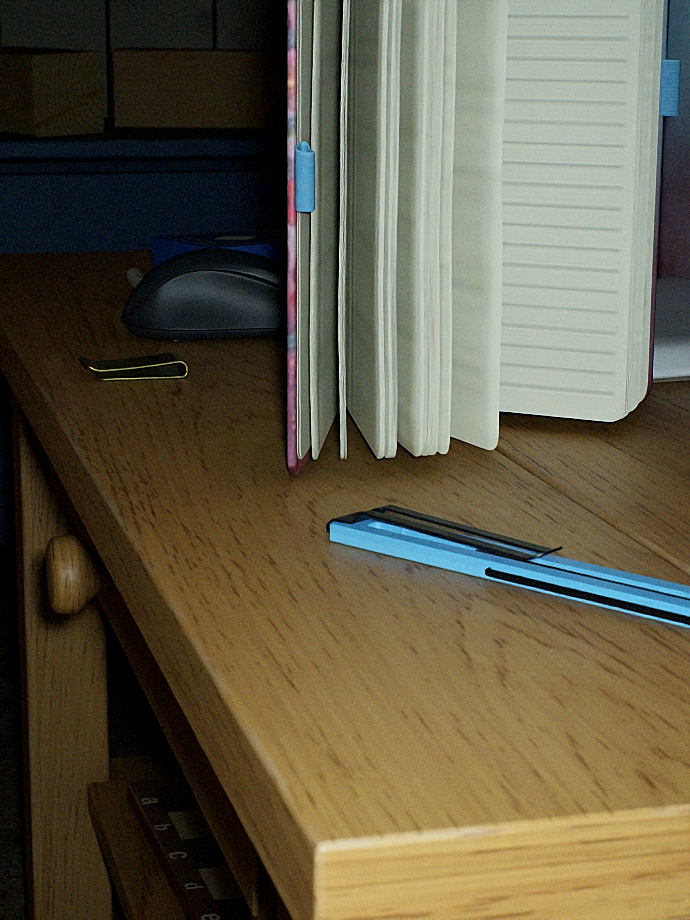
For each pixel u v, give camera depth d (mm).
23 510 1143
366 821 356
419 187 603
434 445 623
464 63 623
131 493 596
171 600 489
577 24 657
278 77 2231
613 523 568
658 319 870
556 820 358
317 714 410
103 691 1179
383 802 364
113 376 781
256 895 587
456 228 638
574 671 437
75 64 2118
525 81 669
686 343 782
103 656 1174
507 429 691
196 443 665
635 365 690
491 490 603
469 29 619
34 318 933
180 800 1133
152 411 718
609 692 424
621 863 362
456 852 353
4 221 2076
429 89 598
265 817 386
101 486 606
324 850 347
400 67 620
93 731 1183
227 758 422
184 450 655
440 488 605
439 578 509
